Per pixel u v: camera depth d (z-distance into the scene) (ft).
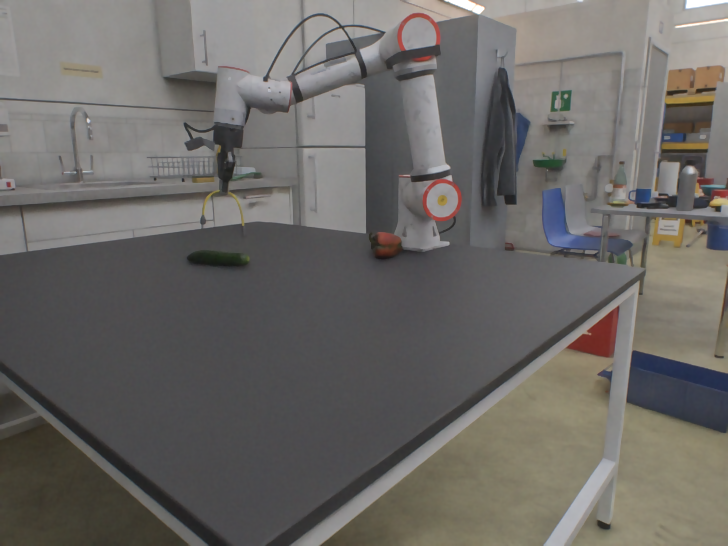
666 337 9.652
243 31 9.359
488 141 10.157
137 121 9.176
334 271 4.301
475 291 3.646
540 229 17.758
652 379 6.890
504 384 2.428
